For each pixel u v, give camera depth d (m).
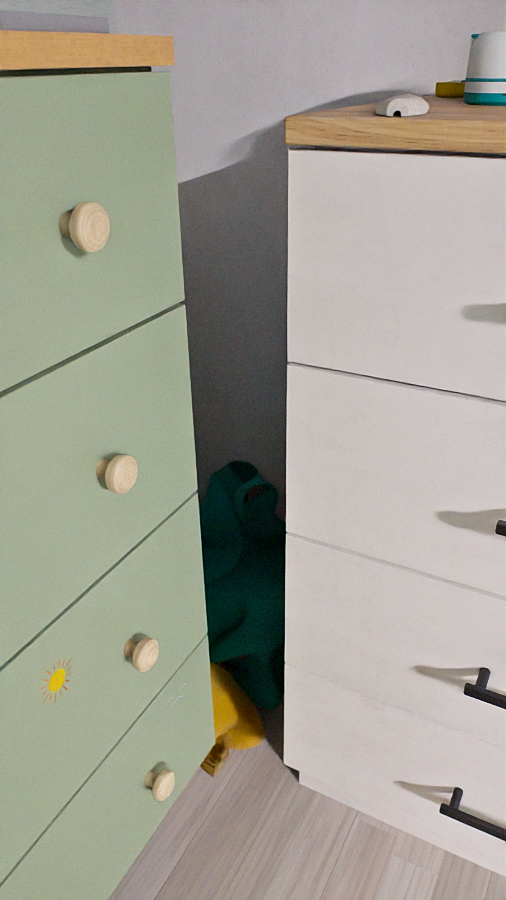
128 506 0.664
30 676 0.588
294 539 0.752
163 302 0.640
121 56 0.513
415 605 0.711
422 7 0.868
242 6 0.974
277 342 1.199
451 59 0.879
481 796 0.790
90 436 0.589
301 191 0.573
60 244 0.508
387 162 0.529
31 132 0.460
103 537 0.639
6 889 0.623
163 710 0.825
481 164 0.498
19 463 0.521
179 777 0.910
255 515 1.298
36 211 0.480
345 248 0.577
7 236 0.463
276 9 0.954
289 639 0.829
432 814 0.846
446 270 0.545
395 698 0.786
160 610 0.765
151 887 0.908
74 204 0.511
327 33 0.936
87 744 0.692
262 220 1.109
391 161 0.528
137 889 0.906
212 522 1.290
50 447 0.548
